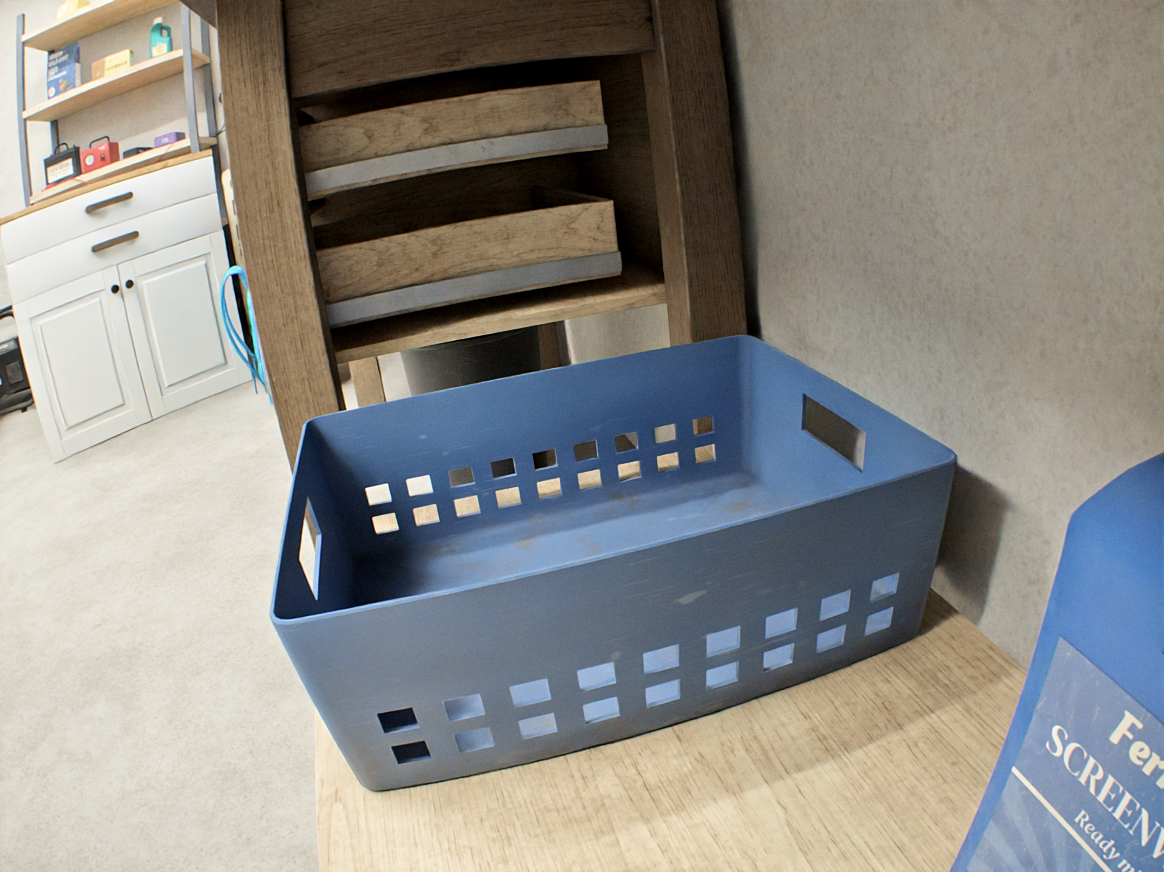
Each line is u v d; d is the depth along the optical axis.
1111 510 0.200
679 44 0.714
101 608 1.097
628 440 1.540
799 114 0.662
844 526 0.445
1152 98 0.278
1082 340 0.397
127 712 0.845
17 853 0.559
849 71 0.562
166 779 0.732
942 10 0.423
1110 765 0.187
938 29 0.436
